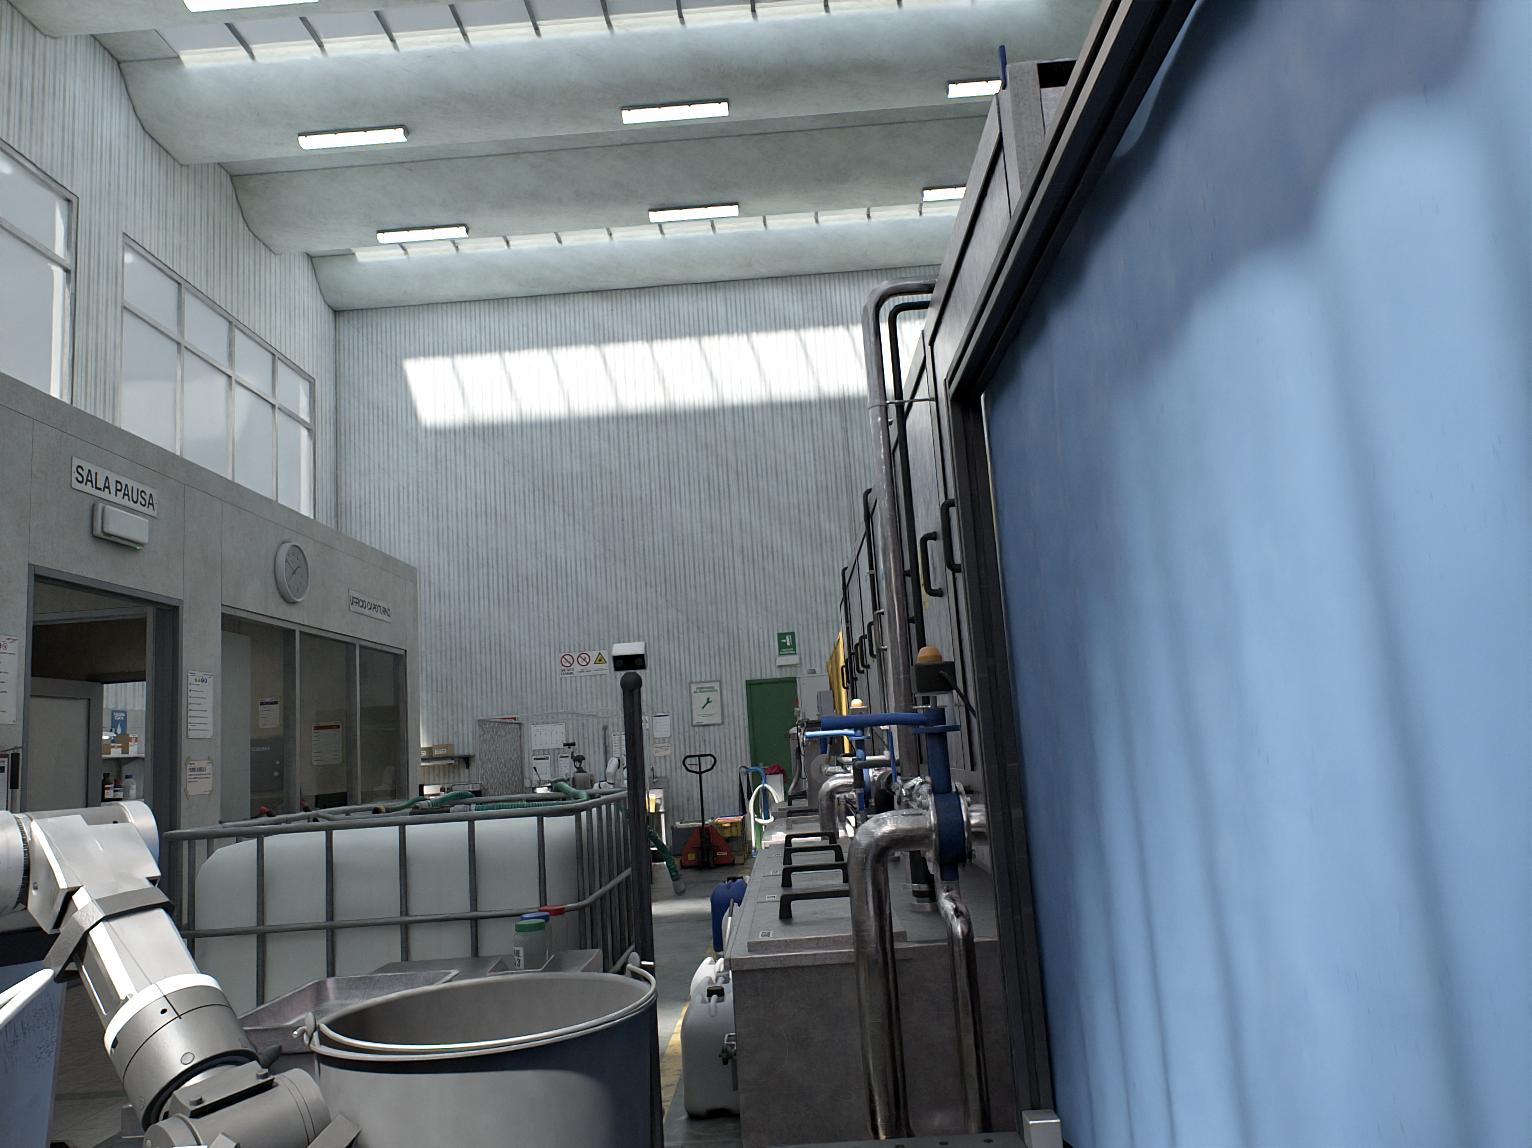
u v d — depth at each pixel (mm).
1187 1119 838
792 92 10350
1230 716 704
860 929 1982
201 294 11105
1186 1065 836
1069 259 1006
